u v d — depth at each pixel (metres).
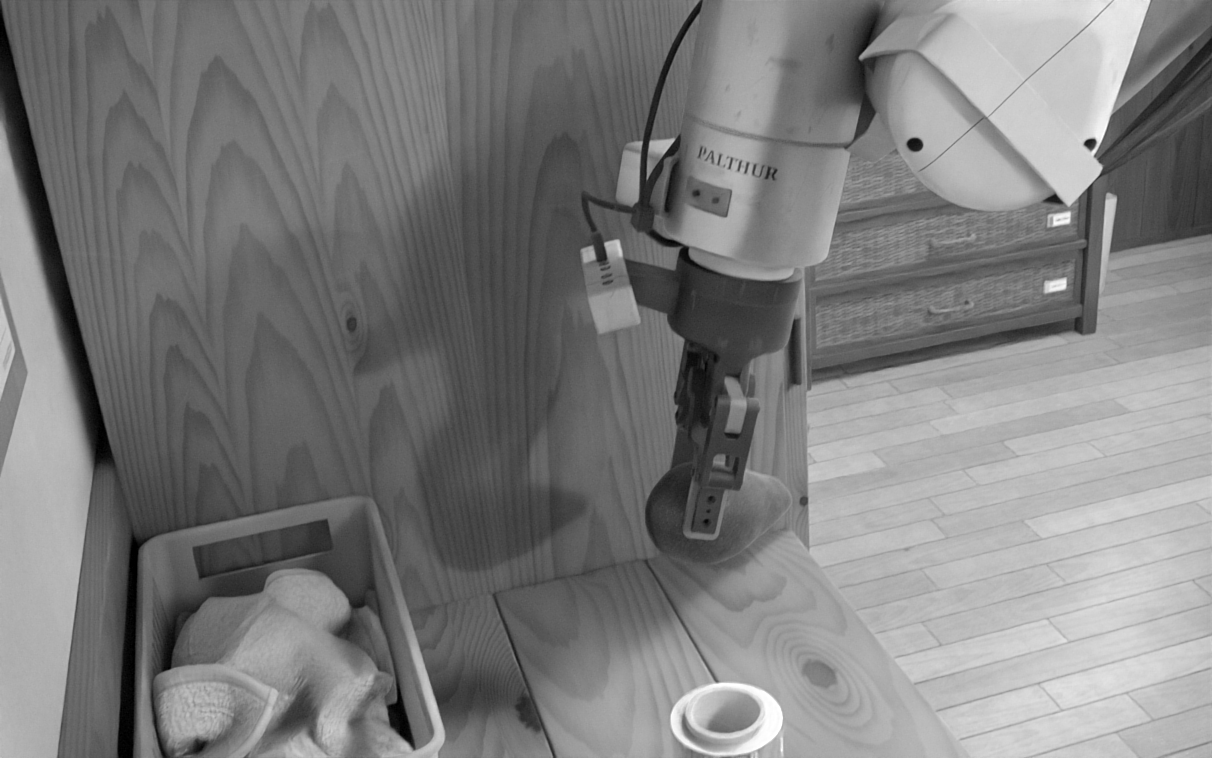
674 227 0.784
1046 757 2.047
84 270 0.925
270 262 0.960
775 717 0.757
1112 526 2.612
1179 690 2.160
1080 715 2.127
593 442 1.089
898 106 0.617
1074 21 0.592
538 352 1.045
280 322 0.979
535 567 1.119
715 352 0.796
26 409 0.798
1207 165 3.892
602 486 1.108
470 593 1.112
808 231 0.766
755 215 0.753
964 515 2.690
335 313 0.988
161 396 0.975
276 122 0.924
